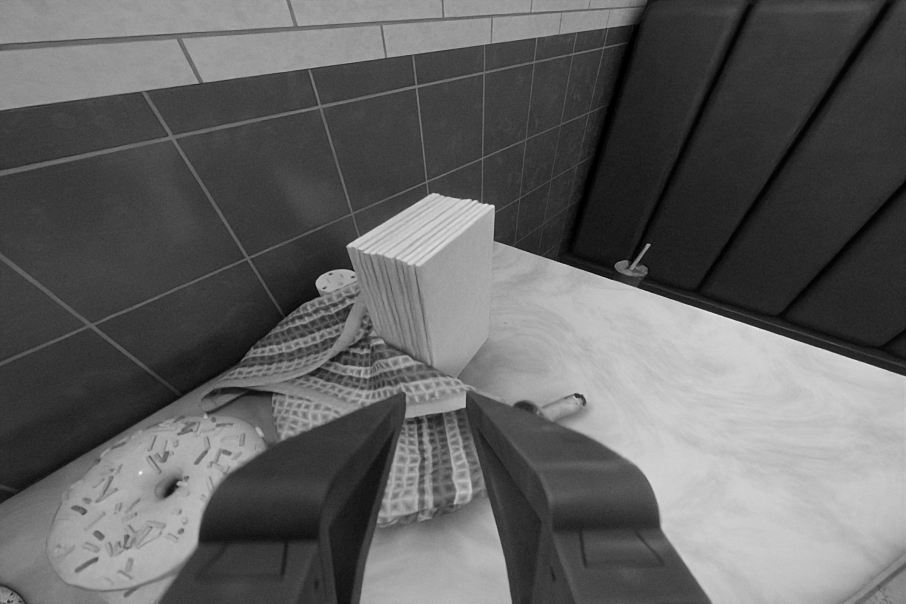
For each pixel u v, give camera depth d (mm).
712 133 608
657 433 263
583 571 54
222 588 51
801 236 610
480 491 214
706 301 770
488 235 246
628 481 64
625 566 55
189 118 223
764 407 277
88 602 197
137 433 212
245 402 297
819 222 586
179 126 221
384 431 103
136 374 272
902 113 476
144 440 207
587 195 811
